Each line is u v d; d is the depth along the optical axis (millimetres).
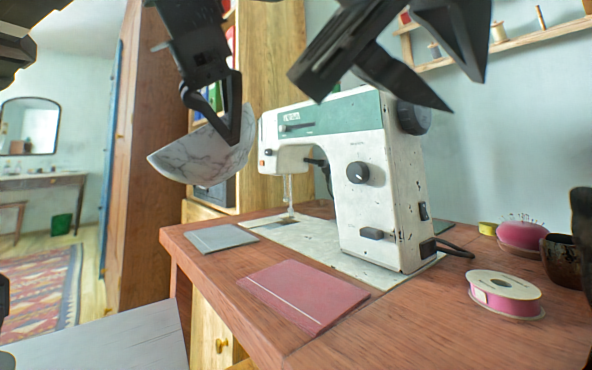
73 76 3674
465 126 591
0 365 264
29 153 3268
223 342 717
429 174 647
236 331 278
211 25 161
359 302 283
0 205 2832
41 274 2091
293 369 203
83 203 3510
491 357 210
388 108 382
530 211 495
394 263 347
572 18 472
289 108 566
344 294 296
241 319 271
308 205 812
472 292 295
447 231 515
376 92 389
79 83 3701
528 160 502
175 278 560
